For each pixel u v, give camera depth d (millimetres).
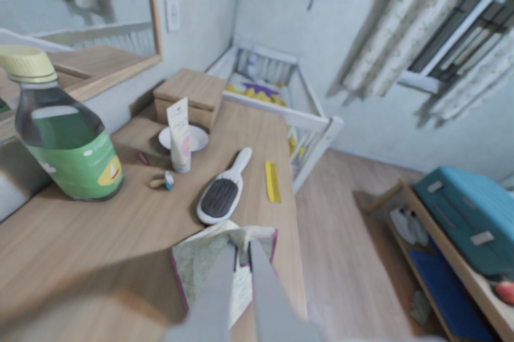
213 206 303
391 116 1950
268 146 511
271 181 410
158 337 195
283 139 559
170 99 416
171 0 511
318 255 1212
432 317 1103
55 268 215
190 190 341
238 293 199
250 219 327
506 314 751
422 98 1795
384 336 969
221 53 1348
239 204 345
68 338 180
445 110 1668
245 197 361
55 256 223
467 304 1049
